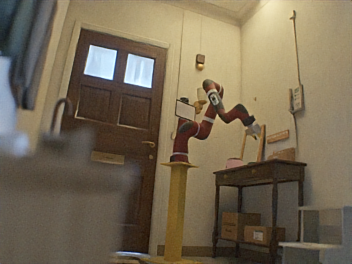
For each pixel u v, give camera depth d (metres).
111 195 0.471
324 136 2.168
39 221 0.423
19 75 1.016
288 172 2.209
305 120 2.394
